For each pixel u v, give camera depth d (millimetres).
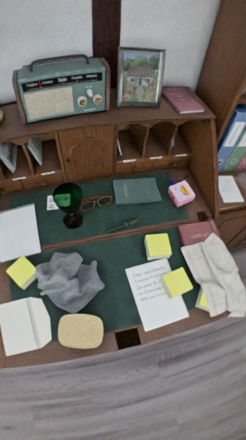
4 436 943
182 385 1156
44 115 645
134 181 910
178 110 713
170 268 745
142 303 683
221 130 775
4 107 718
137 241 793
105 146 787
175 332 640
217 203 825
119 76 642
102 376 1181
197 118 725
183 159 944
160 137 937
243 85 604
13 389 1101
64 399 1098
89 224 820
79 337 563
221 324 1350
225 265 729
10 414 1019
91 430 1009
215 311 635
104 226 818
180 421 1040
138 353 1258
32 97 580
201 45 692
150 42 664
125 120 679
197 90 847
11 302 660
